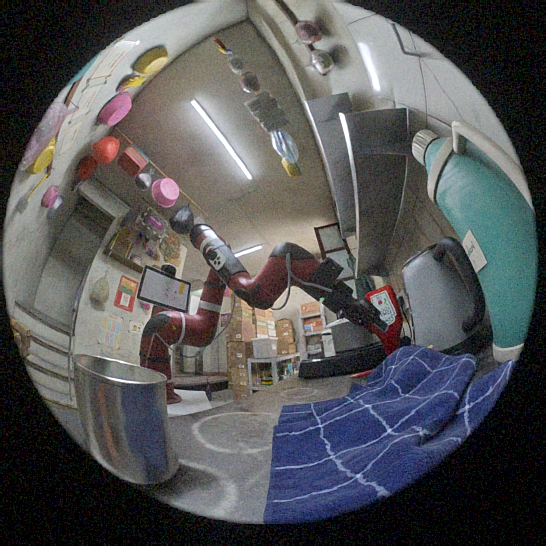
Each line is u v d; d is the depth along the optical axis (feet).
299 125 4.355
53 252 2.854
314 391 0.841
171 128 3.807
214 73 2.458
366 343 1.300
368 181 1.202
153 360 1.346
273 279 1.274
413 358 0.410
